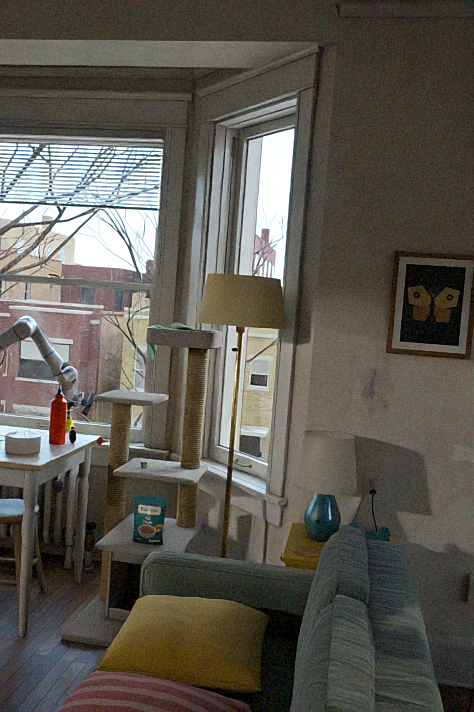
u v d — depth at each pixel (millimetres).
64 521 3677
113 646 1799
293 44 2766
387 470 2756
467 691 2703
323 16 2714
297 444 2845
